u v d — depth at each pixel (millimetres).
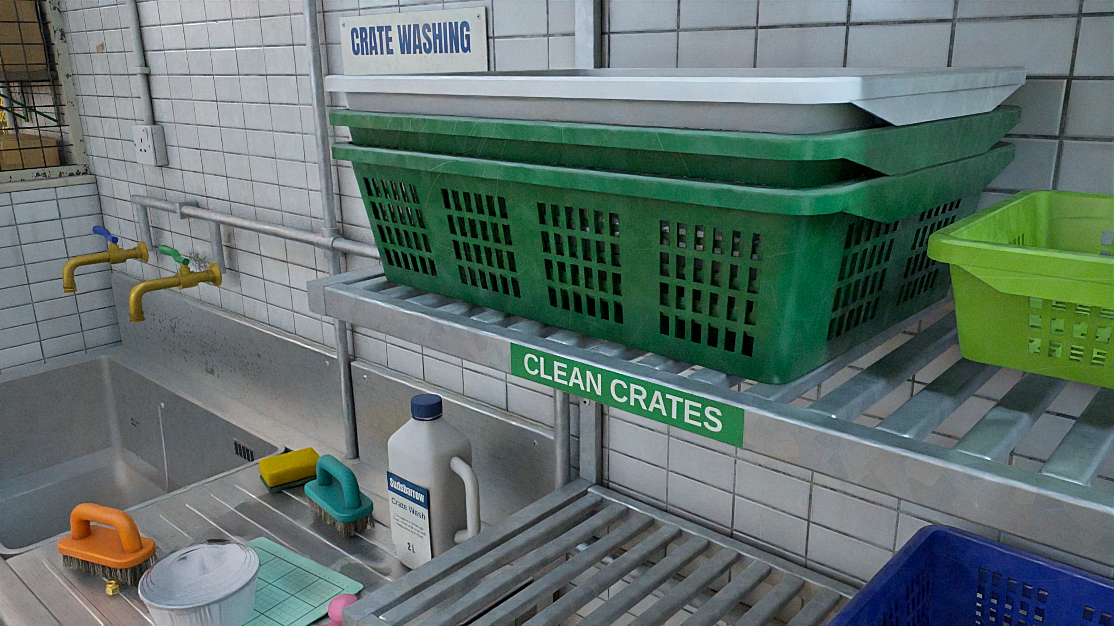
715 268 549
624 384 572
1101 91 706
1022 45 736
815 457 487
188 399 1907
